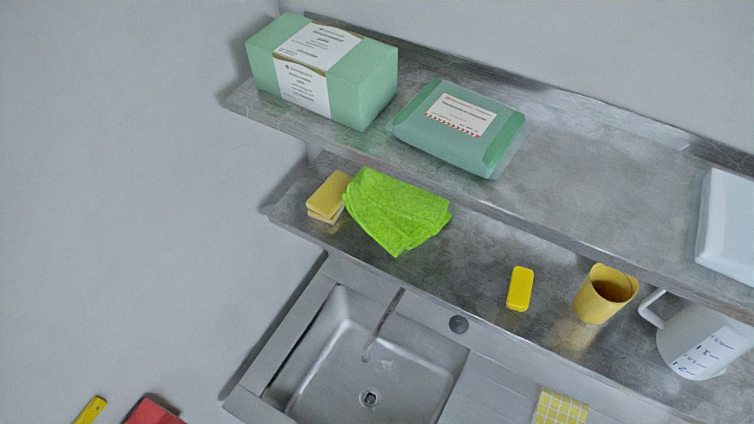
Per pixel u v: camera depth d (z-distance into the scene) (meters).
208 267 1.083
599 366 0.851
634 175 0.678
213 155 0.947
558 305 0.933
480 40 0.763
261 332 1.485
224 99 0.911
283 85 0.772
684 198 0.648
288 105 0.794
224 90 0.900
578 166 0.691
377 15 0.834
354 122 0.737
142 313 0.930
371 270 1.019
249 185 1.108
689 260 0.584
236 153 1.013
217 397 1.378
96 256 0.767
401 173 0.706
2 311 0.635
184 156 0.872
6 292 0.632
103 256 0.781
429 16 0.780
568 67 0.716
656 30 0.604
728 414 0.780
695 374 0.808
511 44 0.739
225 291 1.193
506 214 0.649
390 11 0.813
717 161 0.685
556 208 0.644
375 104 0.743
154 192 0.837
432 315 1.476
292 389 1.577
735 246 0.559
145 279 0.901
